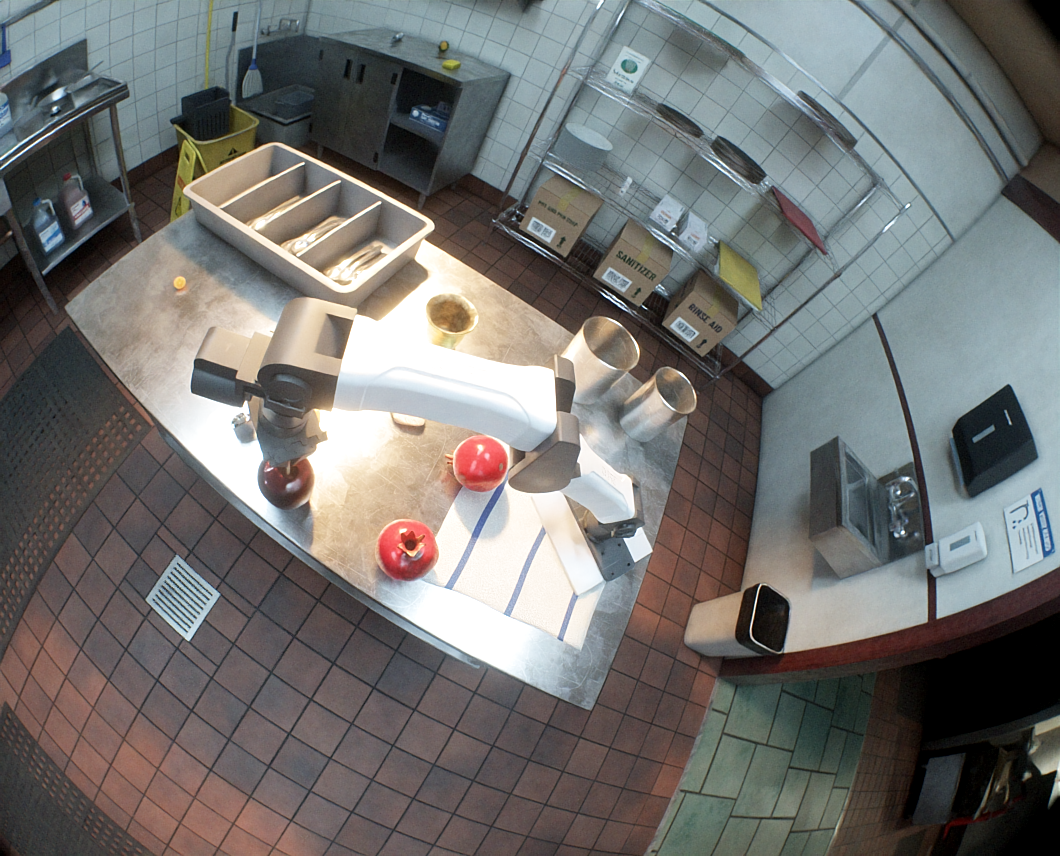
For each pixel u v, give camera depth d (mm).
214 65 1618
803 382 2364
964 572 752
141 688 846
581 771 1238
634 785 1250
